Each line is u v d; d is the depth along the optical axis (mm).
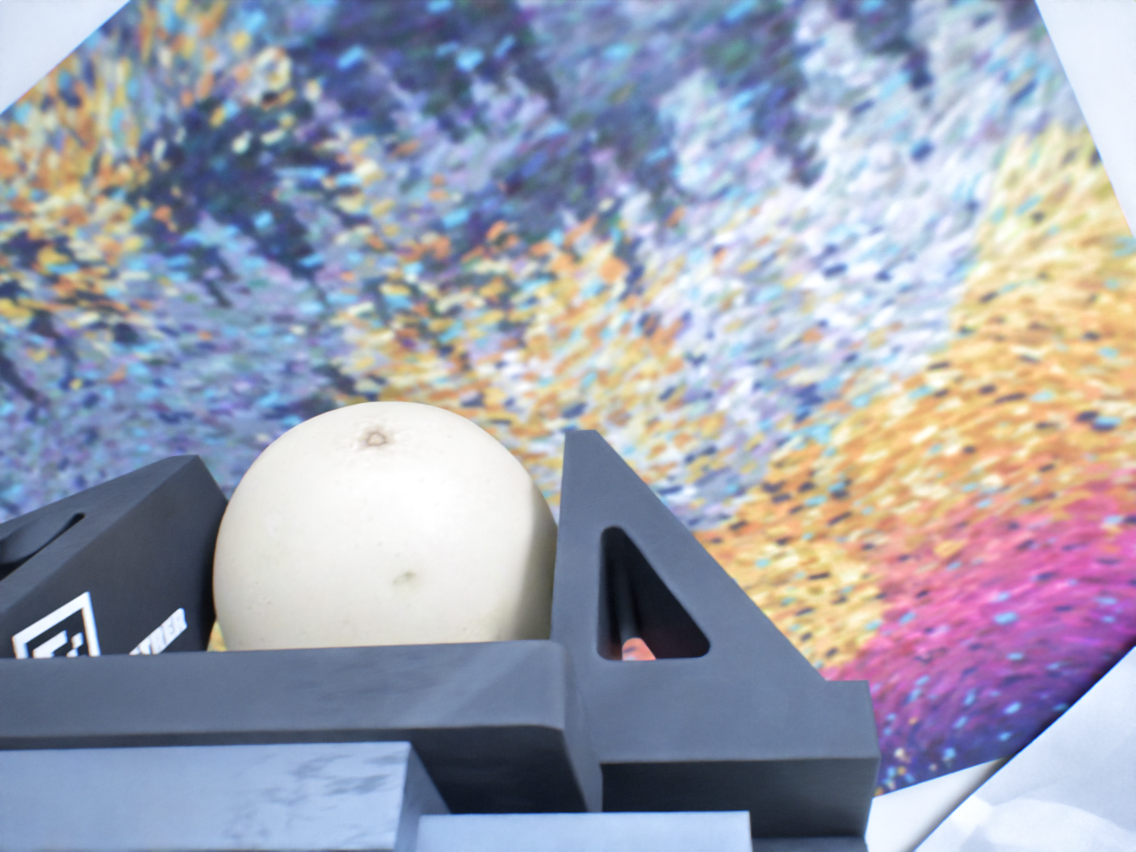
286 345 148
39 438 161
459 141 129
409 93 126
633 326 140
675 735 99
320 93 127
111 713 80
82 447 161
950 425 144
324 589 118
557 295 139
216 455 160
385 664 79
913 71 119
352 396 151
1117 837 187
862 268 133
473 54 123
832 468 149
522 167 130
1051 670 166
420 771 80
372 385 150
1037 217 127
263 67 126
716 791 102
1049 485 147
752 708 99
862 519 154
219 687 80
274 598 120
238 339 148
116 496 124
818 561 159
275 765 78
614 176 129
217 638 181
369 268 140
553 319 141
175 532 129
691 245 133
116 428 159
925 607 162
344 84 126
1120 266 129
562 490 123
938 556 156
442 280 139
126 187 137
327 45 124
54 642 104
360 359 148
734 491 153
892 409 143
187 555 132
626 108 125
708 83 122
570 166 129
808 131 124
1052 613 160
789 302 136
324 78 126
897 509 152
